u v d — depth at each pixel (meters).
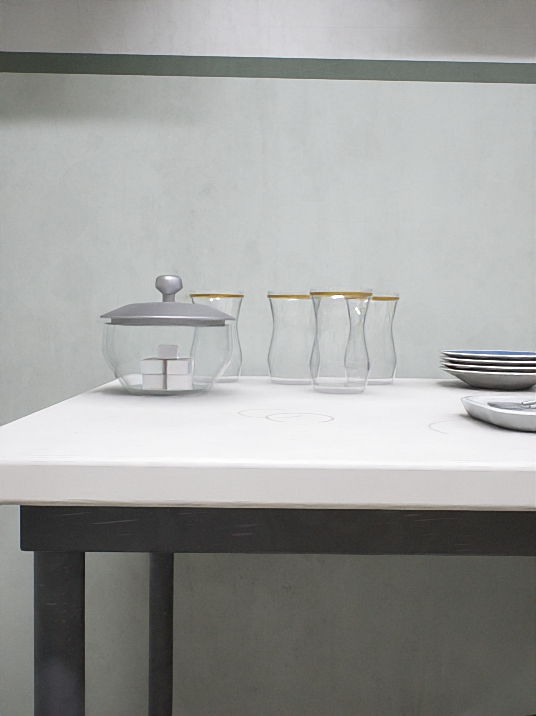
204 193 0.732
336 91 0.729
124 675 0.759
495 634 0.763
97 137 0.727
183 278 0.737
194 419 0.402
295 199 0.734
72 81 0.724
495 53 0.730
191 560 0.753
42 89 0.724
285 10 0.724
